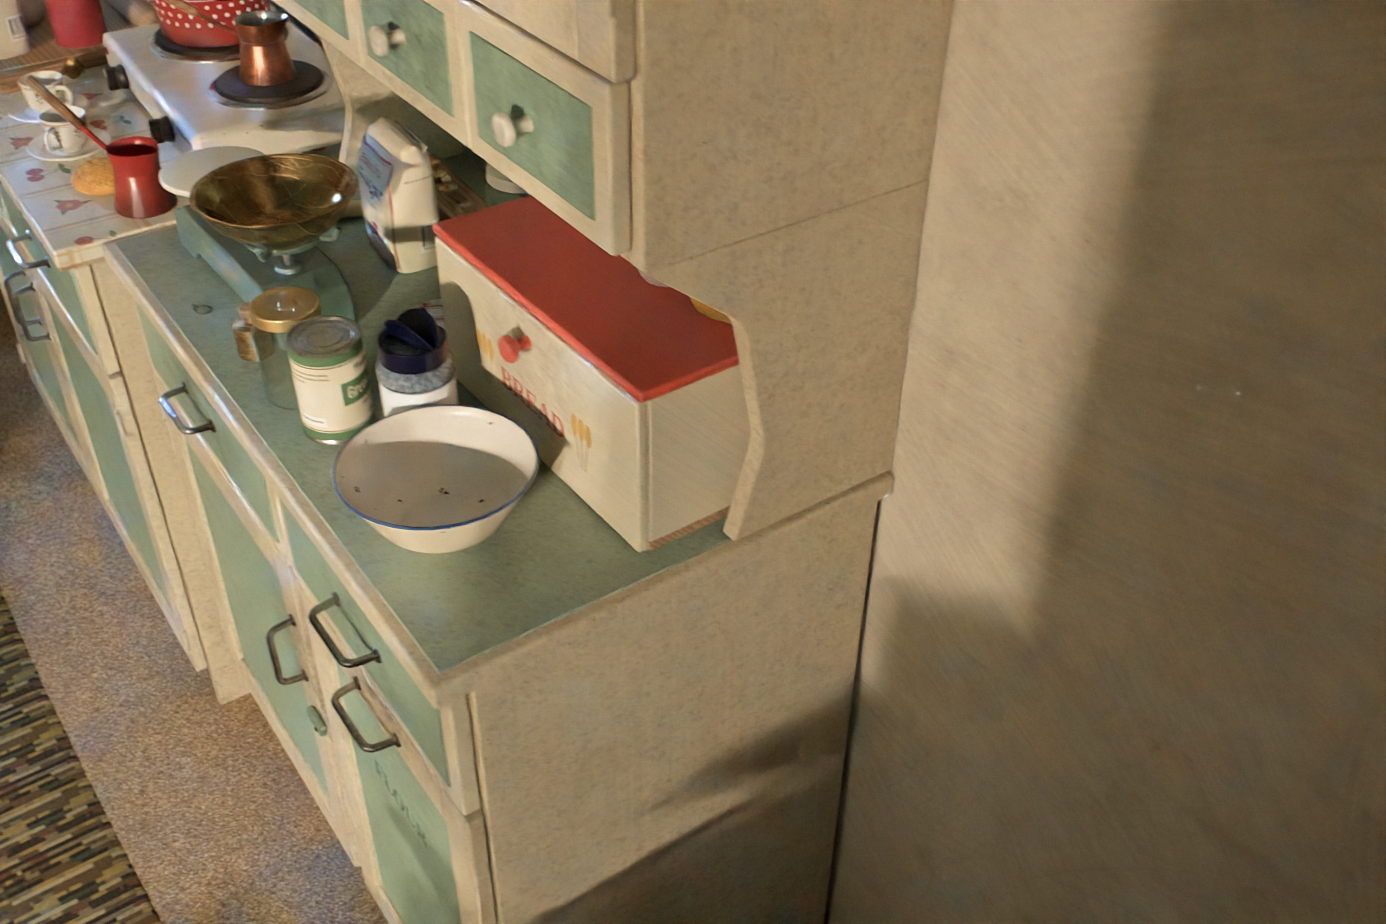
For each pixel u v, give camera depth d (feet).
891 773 5.175
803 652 4.740
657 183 3.259
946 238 3.878
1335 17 2.709
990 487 4.101
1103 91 3.243
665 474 3.989
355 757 5.373
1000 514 4.106
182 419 5.840
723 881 5.254
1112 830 4.188
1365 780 3.310
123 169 5.678
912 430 4.322
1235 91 2.951
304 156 5.077
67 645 7.674
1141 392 3.473
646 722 4.394
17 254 6.279
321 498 4.311
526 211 4.597
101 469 7.767
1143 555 3.668
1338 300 2.921
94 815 6.725
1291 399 3.106
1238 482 3.315
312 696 5.564
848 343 4.005
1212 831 3.820
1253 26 2.863
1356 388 2.958
